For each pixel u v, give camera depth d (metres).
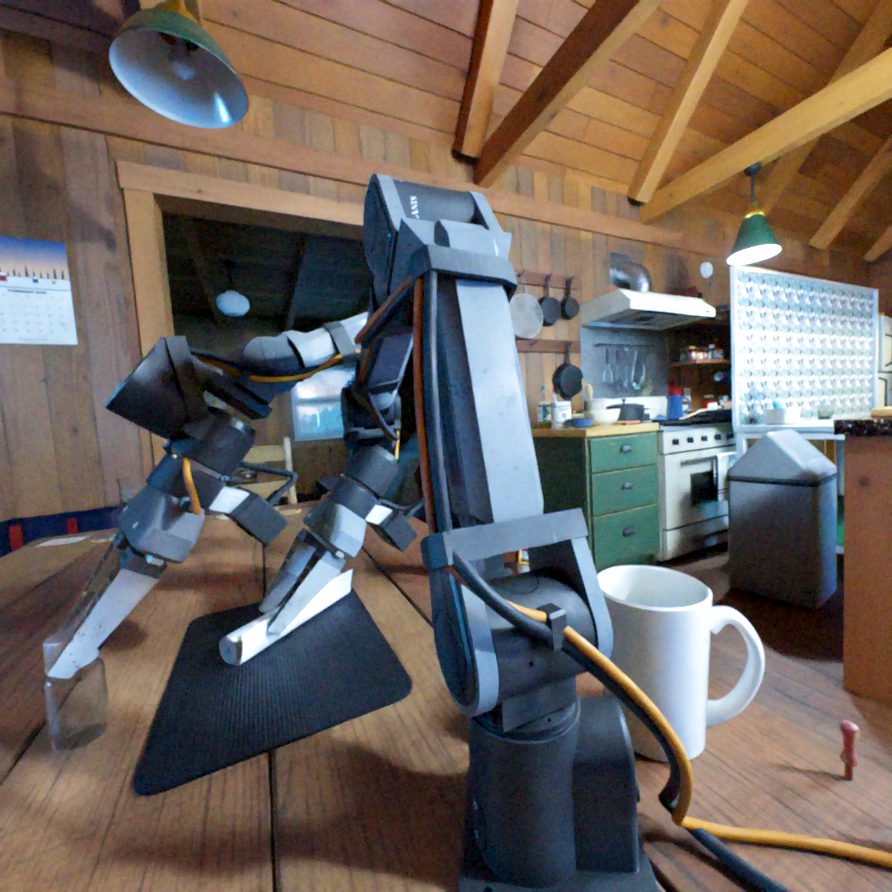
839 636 1.679
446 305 0.228
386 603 0.551
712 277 3.675
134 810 0.265
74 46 1.707
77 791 0.283
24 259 1.658
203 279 3.571
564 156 2.778
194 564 0.772
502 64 2.191
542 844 0.200
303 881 0.218
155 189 1.829
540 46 2.305
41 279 1.683
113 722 0.350
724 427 2.725
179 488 0.353
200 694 0.377
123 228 1.800
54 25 1.653
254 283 4.115
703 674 0.272
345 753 0.301
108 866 0.231
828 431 2.100
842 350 3.058
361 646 0.442
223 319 4.838
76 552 0.912
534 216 2.751
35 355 1.686
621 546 2.362
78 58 1.714
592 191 3.006
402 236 0.240
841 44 2.971
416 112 2.300
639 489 2.413
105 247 1.775
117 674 0.422
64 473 1.739
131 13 1.703
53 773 0.300
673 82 2.712
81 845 0.244
